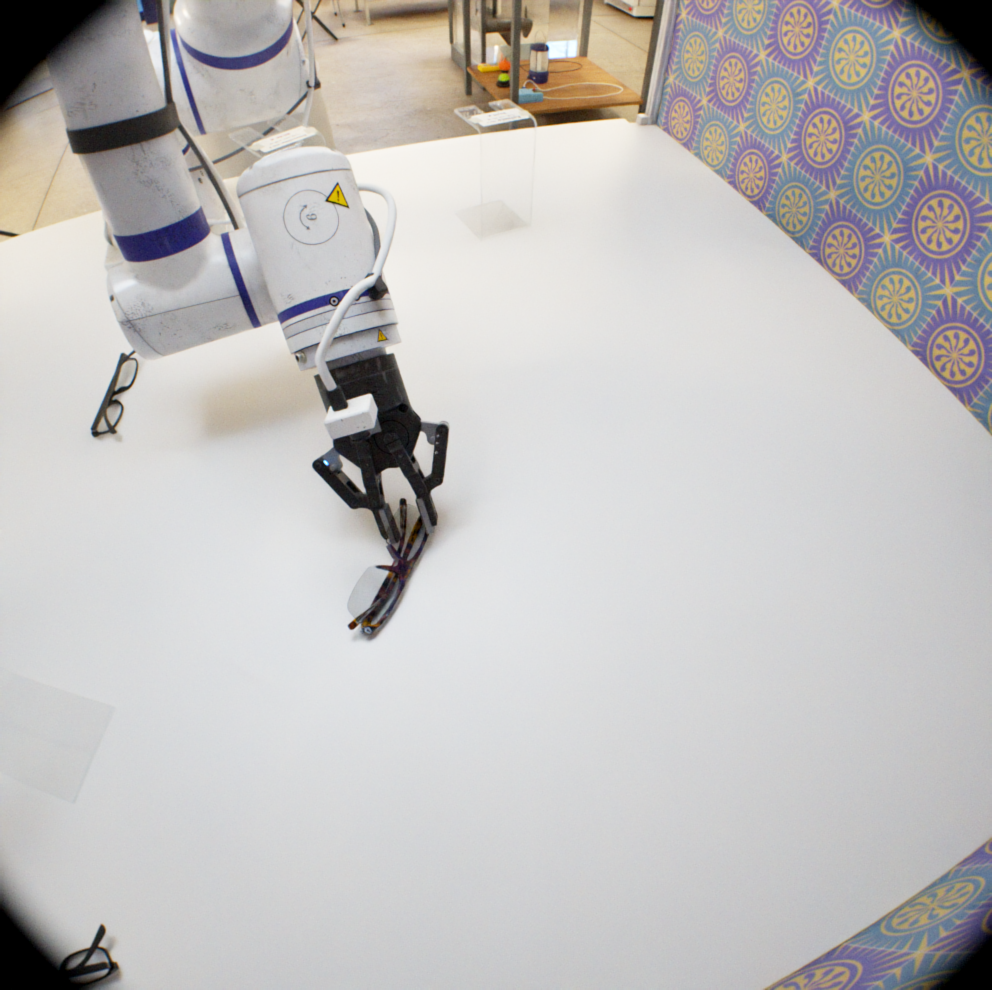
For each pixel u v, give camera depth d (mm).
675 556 560
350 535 565
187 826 414
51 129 3111
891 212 706
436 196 933
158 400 663
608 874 407
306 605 522
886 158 683
